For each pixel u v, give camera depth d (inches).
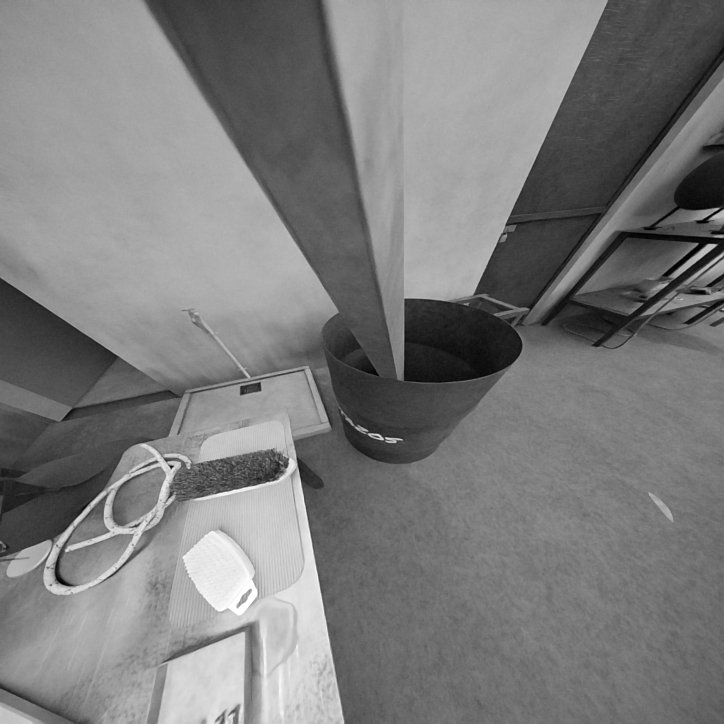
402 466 42.43
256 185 31.56
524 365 64.36
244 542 12.41
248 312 47.15
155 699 8.40
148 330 44.27
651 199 52.44
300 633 9.74
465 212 42.81
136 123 24.76
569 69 30.86
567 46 29.07
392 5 2.84
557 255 61.41
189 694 8.65
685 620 25.74
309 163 2.82
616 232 57.80
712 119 41.59
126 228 31.43
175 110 24.78
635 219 56.04
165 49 21.84
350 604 28.35
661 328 75.78
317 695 8.49
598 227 56.21
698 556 29.99
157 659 9.41
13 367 52.27
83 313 38.61
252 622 10.08
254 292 44.01
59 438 52.91
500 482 39.07
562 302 73.43
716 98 38.91
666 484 37.25
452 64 27.62
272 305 47.38
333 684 8.66
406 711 22.23
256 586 10.94
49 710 8.58
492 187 40.51
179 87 23.71
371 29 2.41
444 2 24.00
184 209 31.50
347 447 46.40
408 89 28.27
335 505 37.68
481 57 27.81
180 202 30.82
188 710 8.37
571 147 40.68
